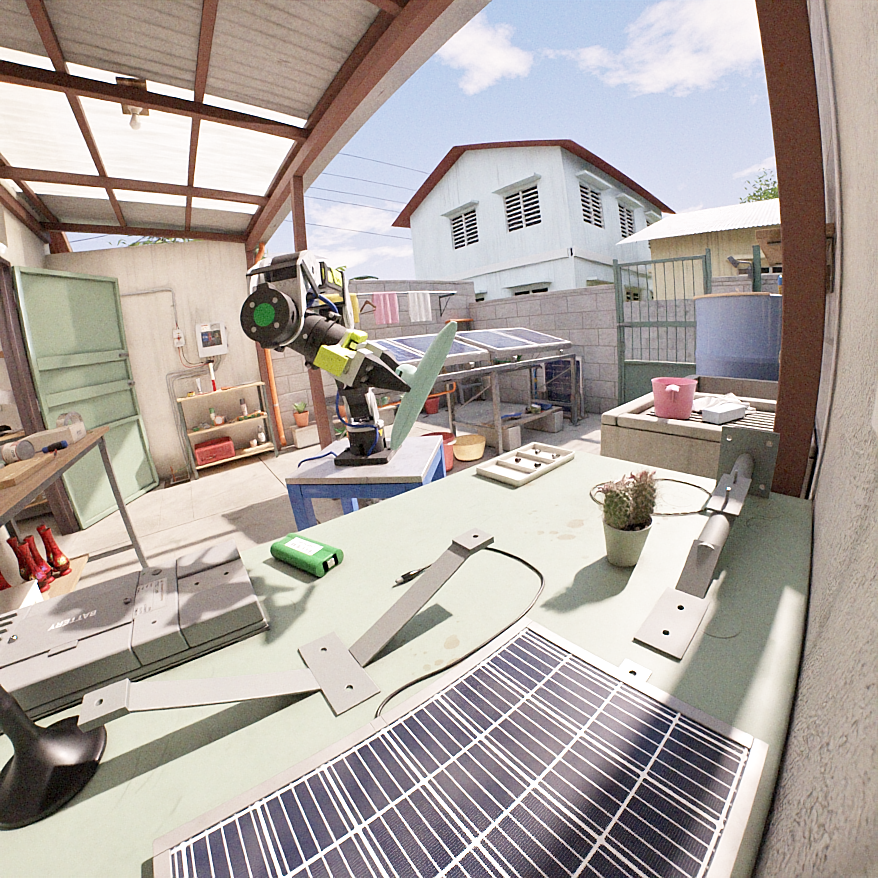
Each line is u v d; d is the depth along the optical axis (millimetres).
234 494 2725
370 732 224
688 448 788
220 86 1270
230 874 124
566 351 4341
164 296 2949
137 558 1766
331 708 260
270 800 169
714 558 332
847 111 259
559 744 202
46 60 868
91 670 235
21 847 118
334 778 188
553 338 3651
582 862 128
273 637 344
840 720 114
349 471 835
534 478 709
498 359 5265
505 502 631
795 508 449
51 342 1937
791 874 86
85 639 259
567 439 3369
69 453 924
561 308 4234
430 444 988
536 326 4597
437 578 362
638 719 208
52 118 1165
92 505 2246
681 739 184
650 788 159
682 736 186
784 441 502
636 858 124
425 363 434
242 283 3431
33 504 2158
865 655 115
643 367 3626
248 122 1475
